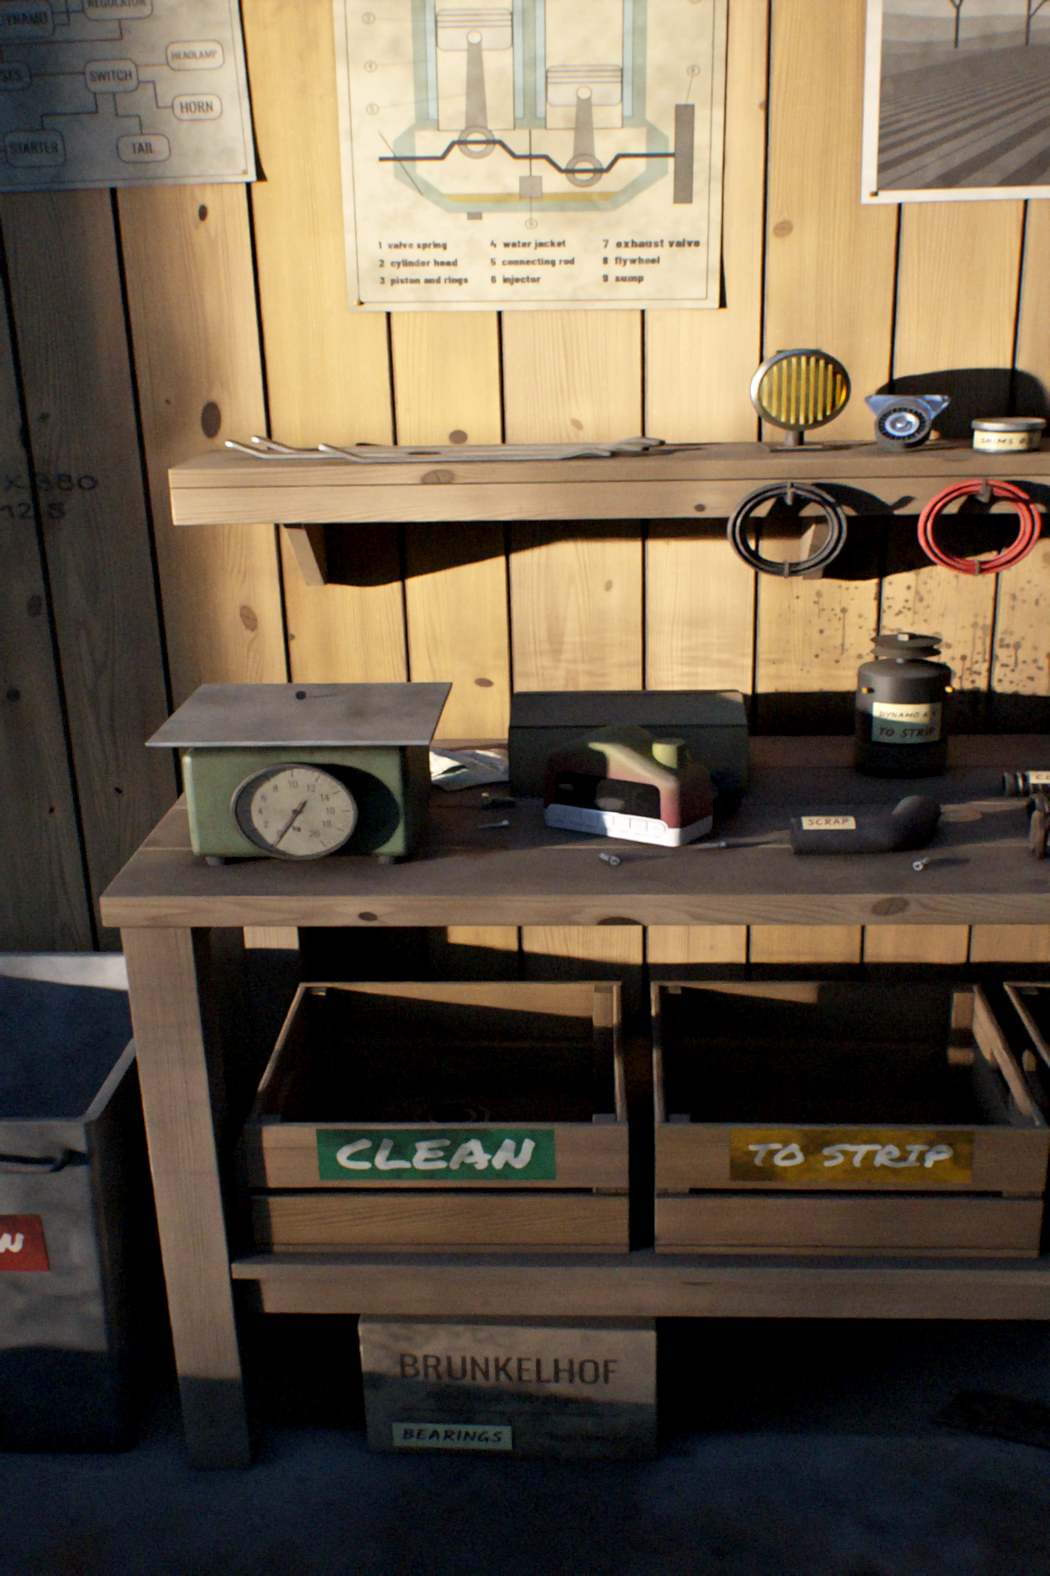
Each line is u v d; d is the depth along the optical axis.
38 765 2.480
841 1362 2.305
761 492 2.035
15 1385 2.115
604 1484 2.085
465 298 2.206
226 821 1.886
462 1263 1.996
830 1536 1.993
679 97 2.105
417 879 1.862
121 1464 2.138
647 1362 2.063
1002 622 2.338
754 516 2.076
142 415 2.282
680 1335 2.370
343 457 2.100
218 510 2.101
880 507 2.064
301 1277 2.006
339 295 2.214
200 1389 2.079
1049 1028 2.321
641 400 2.249
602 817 1.975
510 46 2.089
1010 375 2.216
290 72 2.116
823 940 2.529
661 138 2.123
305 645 2.394
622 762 1.941
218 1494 2.082
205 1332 2.046
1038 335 2.194
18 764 2.481
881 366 2.217
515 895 1.810
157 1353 2.292
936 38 2.068
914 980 2.548
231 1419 2.094
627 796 1.952
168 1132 1.943
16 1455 2.158
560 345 2.226
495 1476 2.103
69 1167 1.975
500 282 2.196
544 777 2.124
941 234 2.154
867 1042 2.533
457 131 2.129
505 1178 1.975
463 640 2.381
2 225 2.200
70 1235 2.016
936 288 2.179
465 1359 2.079
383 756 1.851
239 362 2.251
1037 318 2.187
